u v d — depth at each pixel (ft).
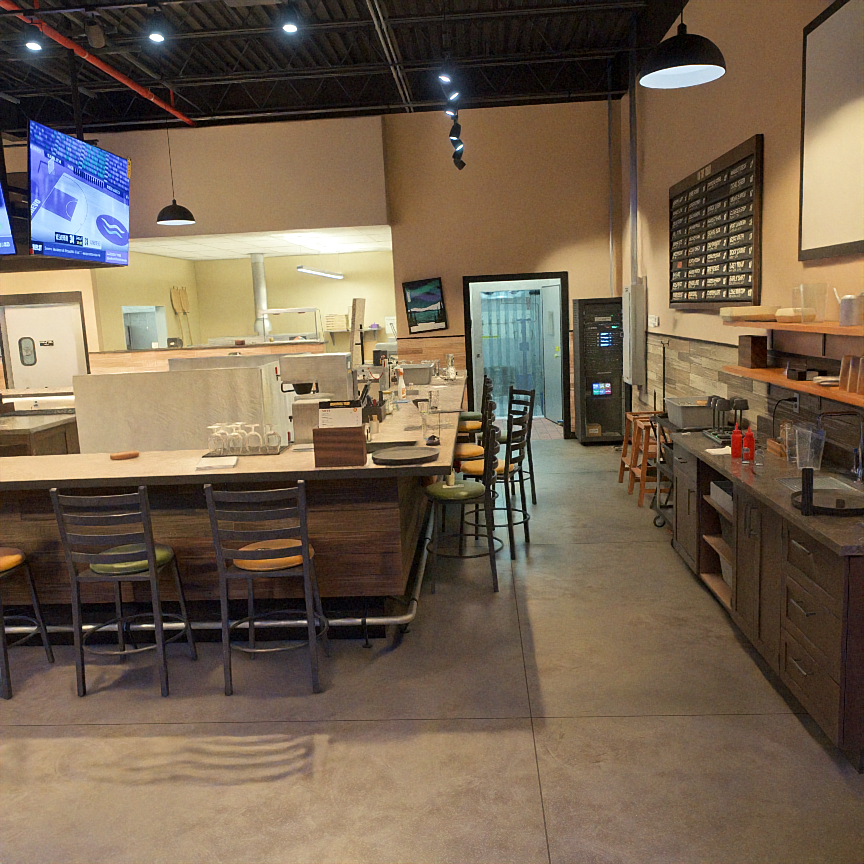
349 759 10.879
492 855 8.846
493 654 13.936
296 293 48.496
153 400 18.052
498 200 34.002
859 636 9.735
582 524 21.776
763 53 16.906
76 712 12.565
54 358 36.486
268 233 34.576
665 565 18.129
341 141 32.554
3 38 22.595
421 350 35.156
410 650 14.261
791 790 9.745
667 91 25.239
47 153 19.763
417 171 33.998
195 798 10.160
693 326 23.230
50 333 36.312
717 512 15.686
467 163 33.833
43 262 25.106
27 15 16.486
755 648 13.681
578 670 13.179
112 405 18.075
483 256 34.404
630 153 29.599
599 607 15.837
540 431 37.860
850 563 9.599
